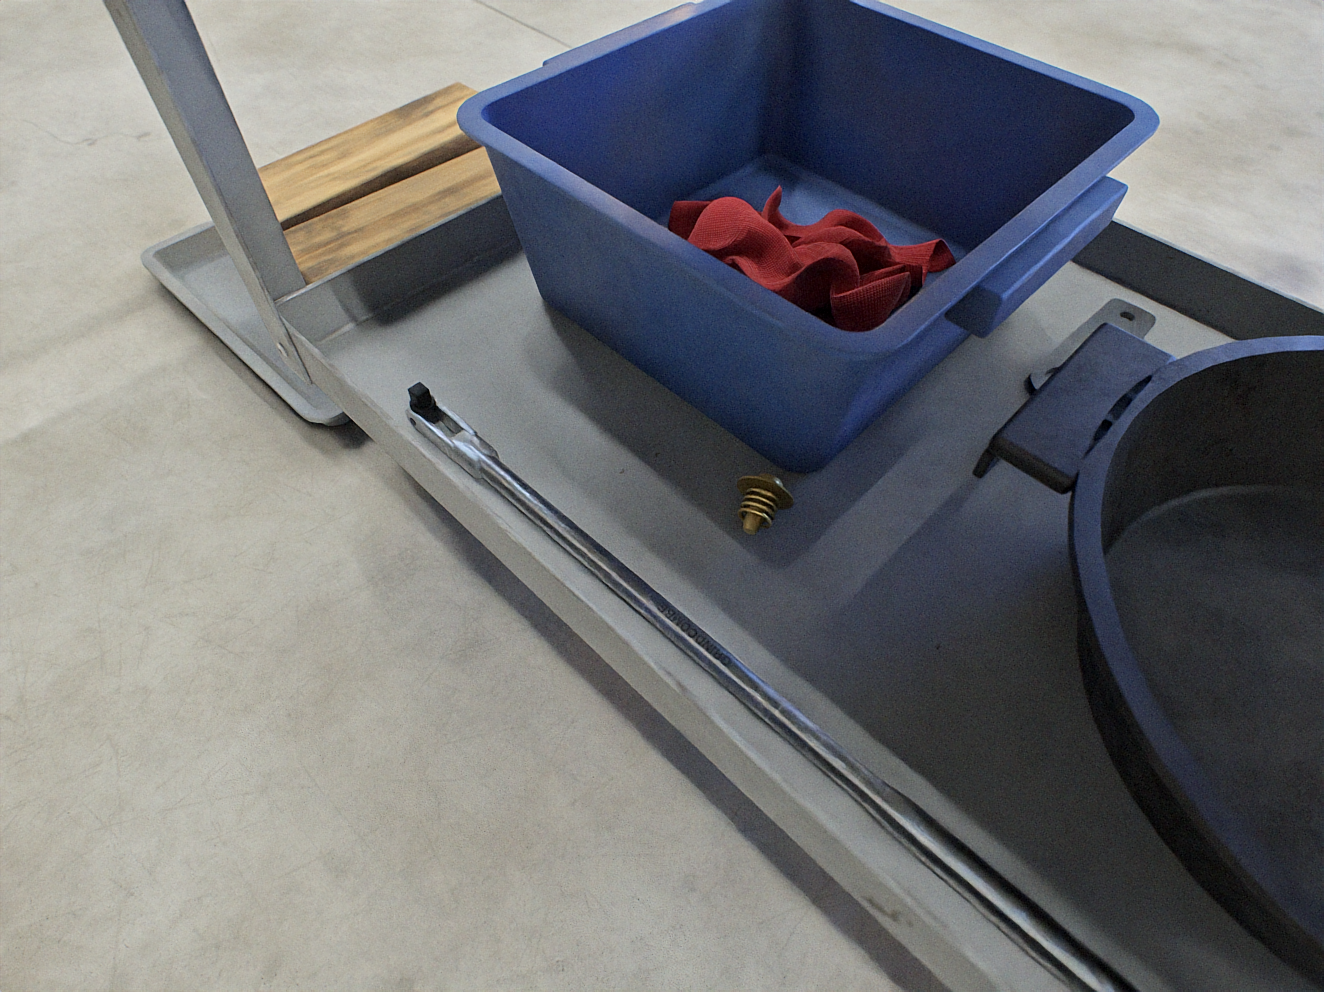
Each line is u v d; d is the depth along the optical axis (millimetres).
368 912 427
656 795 469
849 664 379
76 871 436
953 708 367
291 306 478
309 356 455
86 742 479
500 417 472
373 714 495
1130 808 341
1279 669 379
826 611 397
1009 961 305
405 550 570
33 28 1067
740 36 562
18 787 462
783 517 432
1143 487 416
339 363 497
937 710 366
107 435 629
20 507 584
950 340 474
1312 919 239
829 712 364
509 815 460
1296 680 376
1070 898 319
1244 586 407
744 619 393
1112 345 398
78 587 545
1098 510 333
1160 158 932
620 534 422
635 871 443
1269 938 292
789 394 387
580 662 520
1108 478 359
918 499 442
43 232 790
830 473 452
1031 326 536
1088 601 306
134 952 413
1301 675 377
